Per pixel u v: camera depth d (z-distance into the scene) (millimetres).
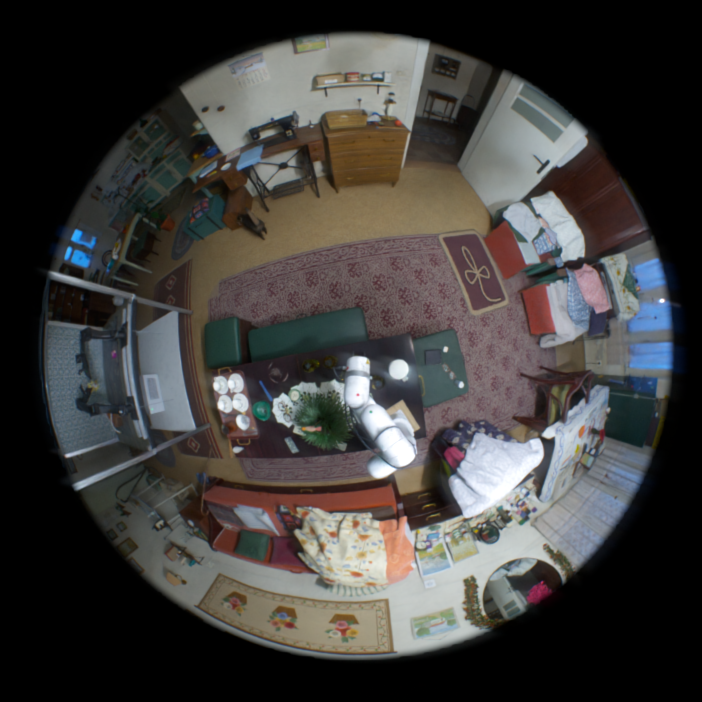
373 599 499
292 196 1655
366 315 1591
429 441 1547
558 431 849
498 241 1421
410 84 426
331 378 987
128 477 1038
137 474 1223
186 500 1513
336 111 741
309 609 366
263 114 622
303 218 1640
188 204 1704
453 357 1154
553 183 866
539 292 1234
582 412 822
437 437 1451
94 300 1028
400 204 1631
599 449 646
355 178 1427
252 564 790
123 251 1001
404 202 1631
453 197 1629
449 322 1579
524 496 943
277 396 988
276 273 1617
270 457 977
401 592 535
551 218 920
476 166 1324
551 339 1273
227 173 914
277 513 1102
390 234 1619
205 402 1596
